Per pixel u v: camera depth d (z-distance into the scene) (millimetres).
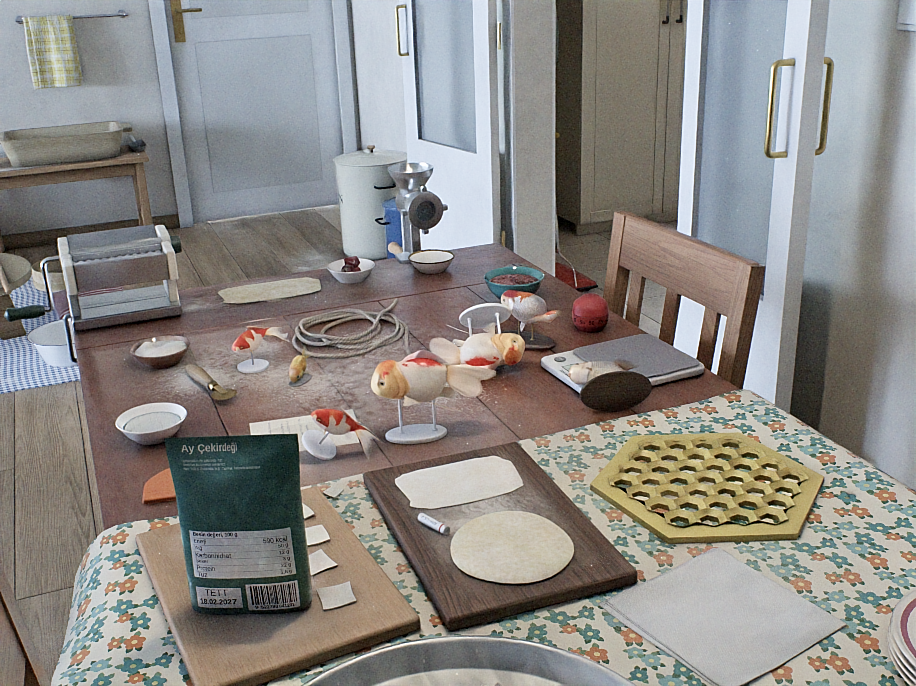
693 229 2576
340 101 5460
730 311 1595
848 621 995
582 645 976
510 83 3660
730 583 1056
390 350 1685
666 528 1142
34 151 4645
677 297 1732
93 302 1896
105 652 994
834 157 2225
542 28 3622
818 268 2333
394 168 2130
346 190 4620
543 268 3956
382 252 4692
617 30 4625
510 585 1040
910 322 2102
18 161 4645
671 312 1748
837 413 2358
